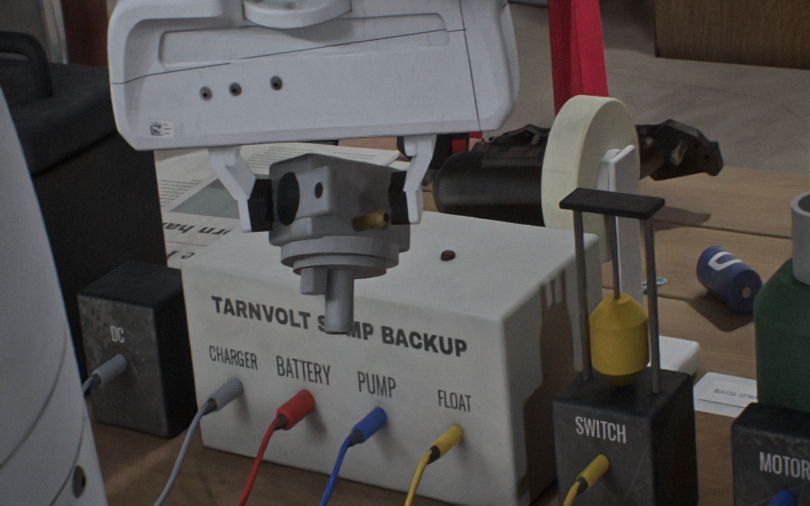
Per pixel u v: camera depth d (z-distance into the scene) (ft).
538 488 4.235
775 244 6.040
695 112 15.862
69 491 1.462
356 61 3.166
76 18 12.944
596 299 4.383
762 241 6.071
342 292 3.394
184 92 3.228
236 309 4.446
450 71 3.152
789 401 3.835
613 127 5.049
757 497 3.826
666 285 5.868
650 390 4.011
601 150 5.005
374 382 4.281
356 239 3.332
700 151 6.298
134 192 5.034
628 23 18.183
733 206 6.344
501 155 6.231
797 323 3.788
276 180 3.390
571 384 4.075
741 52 16.737
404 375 4.230
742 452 3.817
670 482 4.010
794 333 3.787
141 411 4.708
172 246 5.809
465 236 4.445
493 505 4.194
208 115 3.240
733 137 15.264
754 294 5.626
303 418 4.426
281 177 3.384
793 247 3.856
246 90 3.212
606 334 3.963
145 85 3.230
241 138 3.252
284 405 4.339
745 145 15.083
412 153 3.251
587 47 11.344
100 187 4.926
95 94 4.890
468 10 3.102
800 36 16.401
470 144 7.141
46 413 1.420
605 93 11.368
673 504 4.030
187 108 3.239
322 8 3.097
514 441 4.132
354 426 4.231
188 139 3.264
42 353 1.410
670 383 4.028
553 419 4.049
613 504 4.020
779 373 3.837
